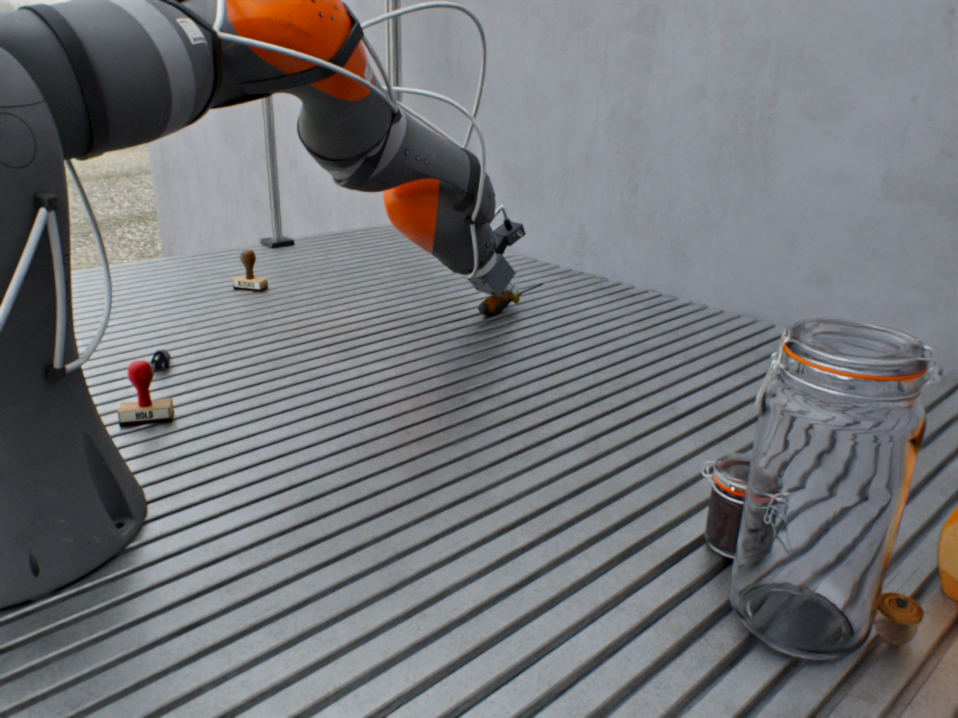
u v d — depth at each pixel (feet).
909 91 3.856
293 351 3.782
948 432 3.082
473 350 3.844
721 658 1.883
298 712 1.706
